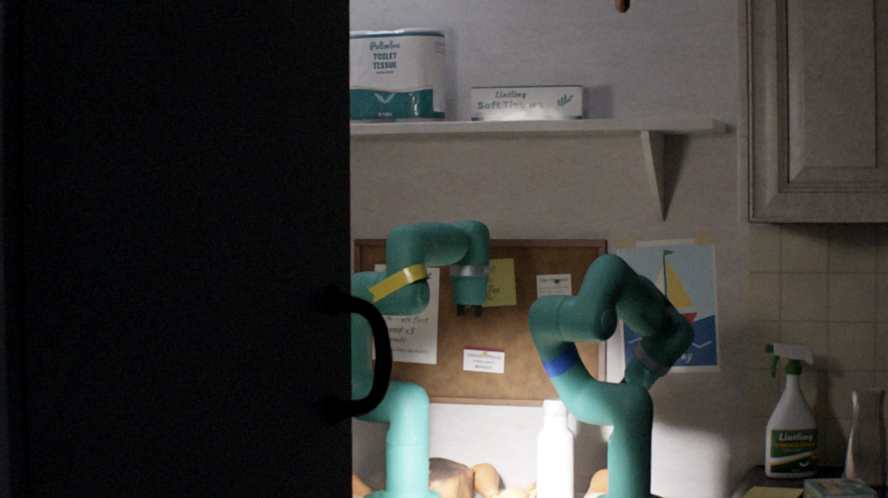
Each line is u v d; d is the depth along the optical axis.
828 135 2.632
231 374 0.893
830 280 2.966
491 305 3.190
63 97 0.756
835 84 2.625
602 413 2.632
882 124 2.607
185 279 0.851
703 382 3.062
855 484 2.541
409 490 2.660
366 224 3.284
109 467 0.791
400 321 3.255
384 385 0.977
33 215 0.737
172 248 0.840
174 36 0.839
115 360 0.796
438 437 3.246
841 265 2.958
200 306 0.864
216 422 0.879
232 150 0.892
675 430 3.083
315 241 0.979
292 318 0.952
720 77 3.034
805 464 2.863
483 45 3.189
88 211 0.775
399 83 3.070
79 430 0.769
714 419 3.057
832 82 2.626
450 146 3.219
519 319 3.173
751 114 2.671
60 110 0.754
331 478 0.999
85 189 0.773
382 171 3.269
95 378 0.781
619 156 3.105
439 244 2.712
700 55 3.045
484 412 3.212
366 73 3.097
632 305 2.585
